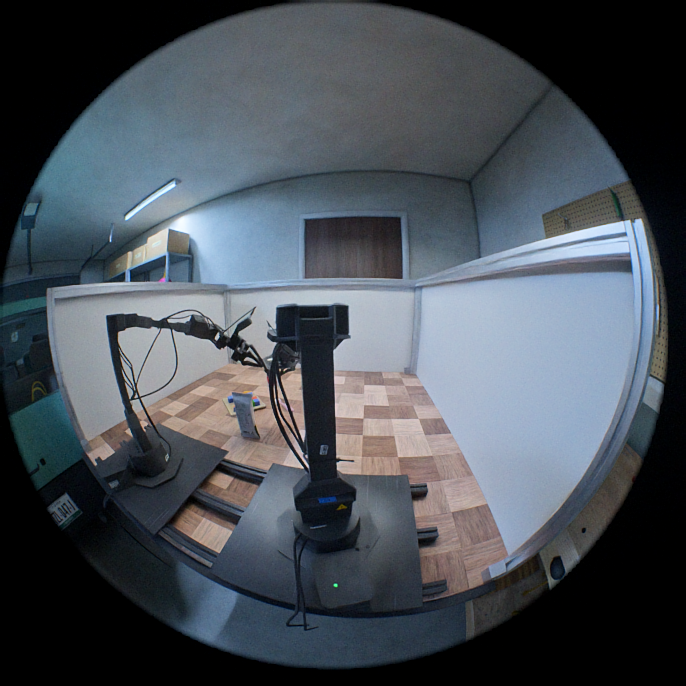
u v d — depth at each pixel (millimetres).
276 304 1404
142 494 256
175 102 367
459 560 180
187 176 1278
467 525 268
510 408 345
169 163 971
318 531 243
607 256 71
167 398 851
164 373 871
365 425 769
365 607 110
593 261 109
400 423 767
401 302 1280
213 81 340
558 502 101
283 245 1874
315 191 1726
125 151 513
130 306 645
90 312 420
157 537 177
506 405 363
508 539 163
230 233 1940
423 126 851
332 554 210
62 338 275
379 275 1784
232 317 1475
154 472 334
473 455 463
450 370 748
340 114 842
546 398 232
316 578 159
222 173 1420
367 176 1617
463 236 1571
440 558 204
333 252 1814
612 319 86
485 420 446
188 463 434
